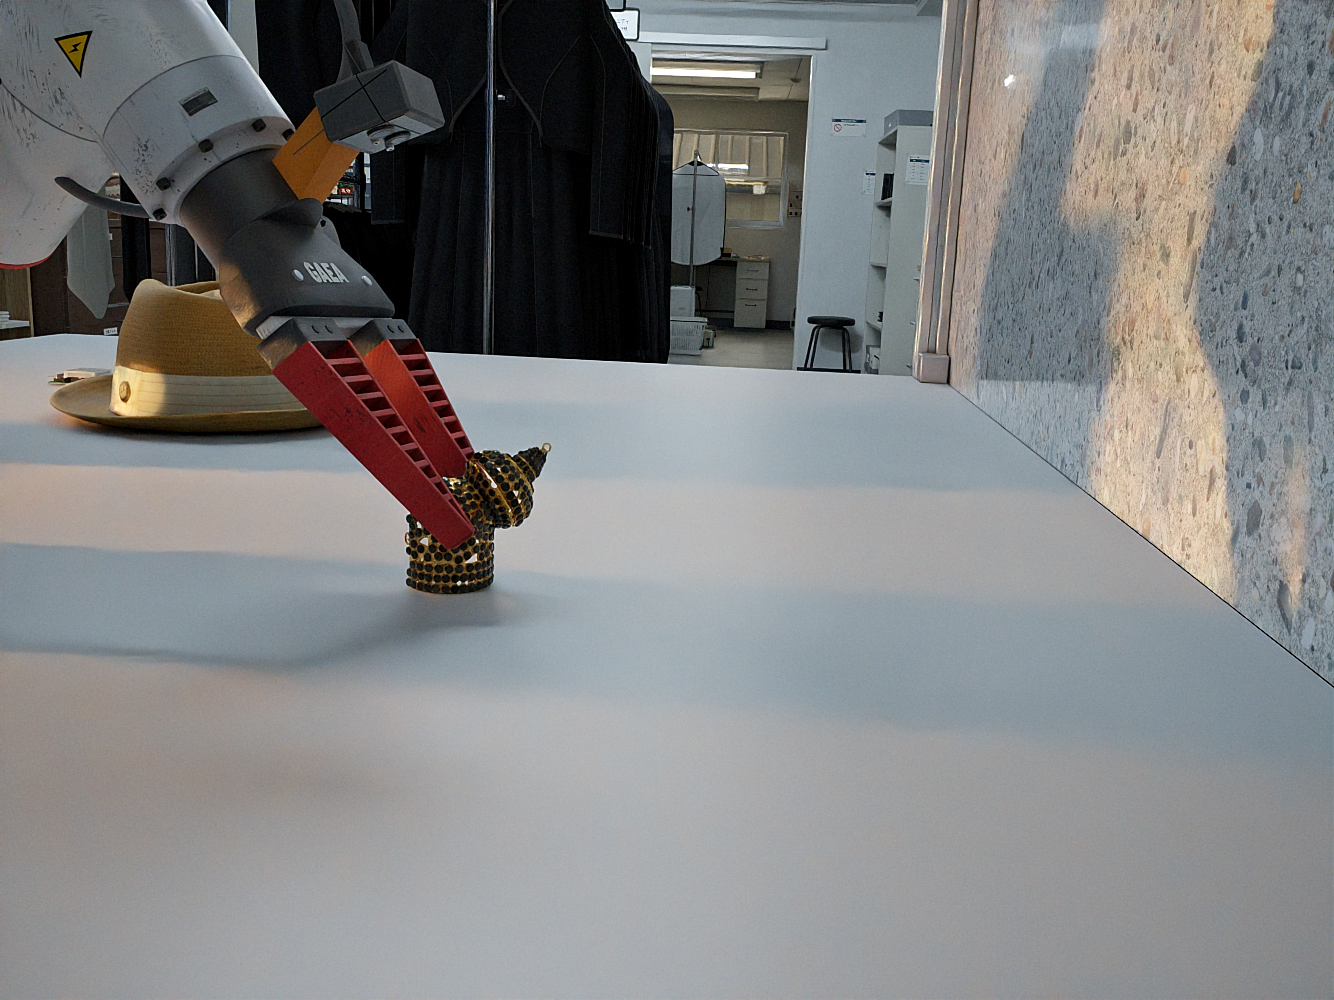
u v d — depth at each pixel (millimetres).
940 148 1535
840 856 329
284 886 302
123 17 524
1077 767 393
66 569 567
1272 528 547
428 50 2779
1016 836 344
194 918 286
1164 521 694
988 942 290
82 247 2329
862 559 648
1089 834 347
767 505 774
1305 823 360
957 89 1528
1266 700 461
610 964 275
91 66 526
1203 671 491
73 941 275
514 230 2877
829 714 429
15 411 1022
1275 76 574
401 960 273
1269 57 582
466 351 2934
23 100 553
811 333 7844
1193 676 485
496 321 2918
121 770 362
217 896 296
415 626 506
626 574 599
